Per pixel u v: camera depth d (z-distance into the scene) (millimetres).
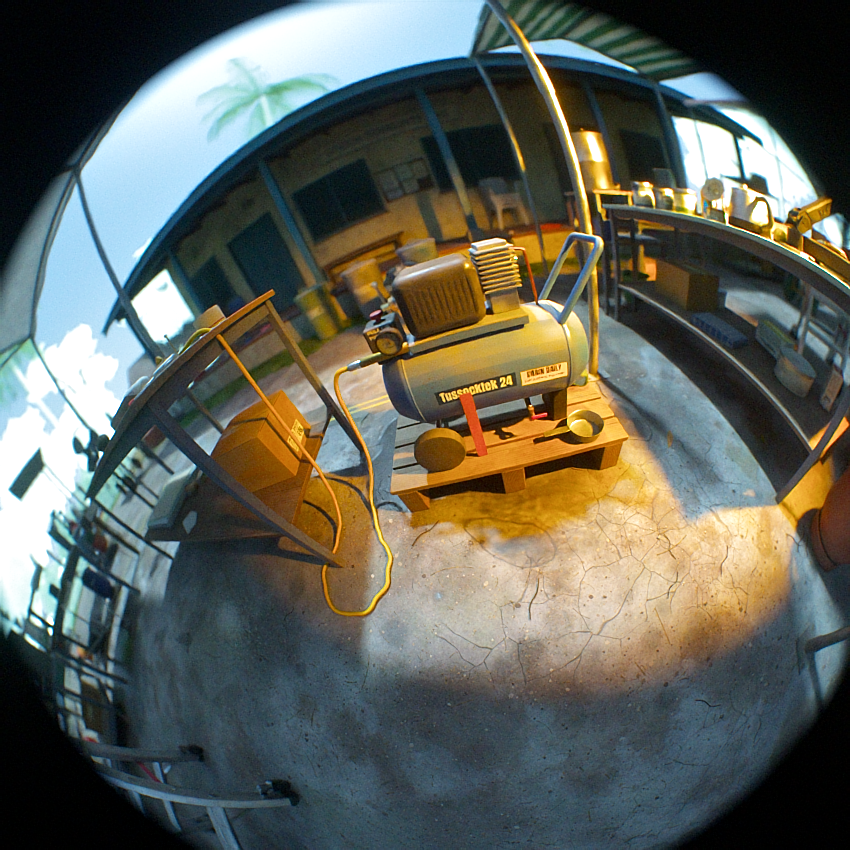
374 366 1844
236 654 678
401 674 565
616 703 343
